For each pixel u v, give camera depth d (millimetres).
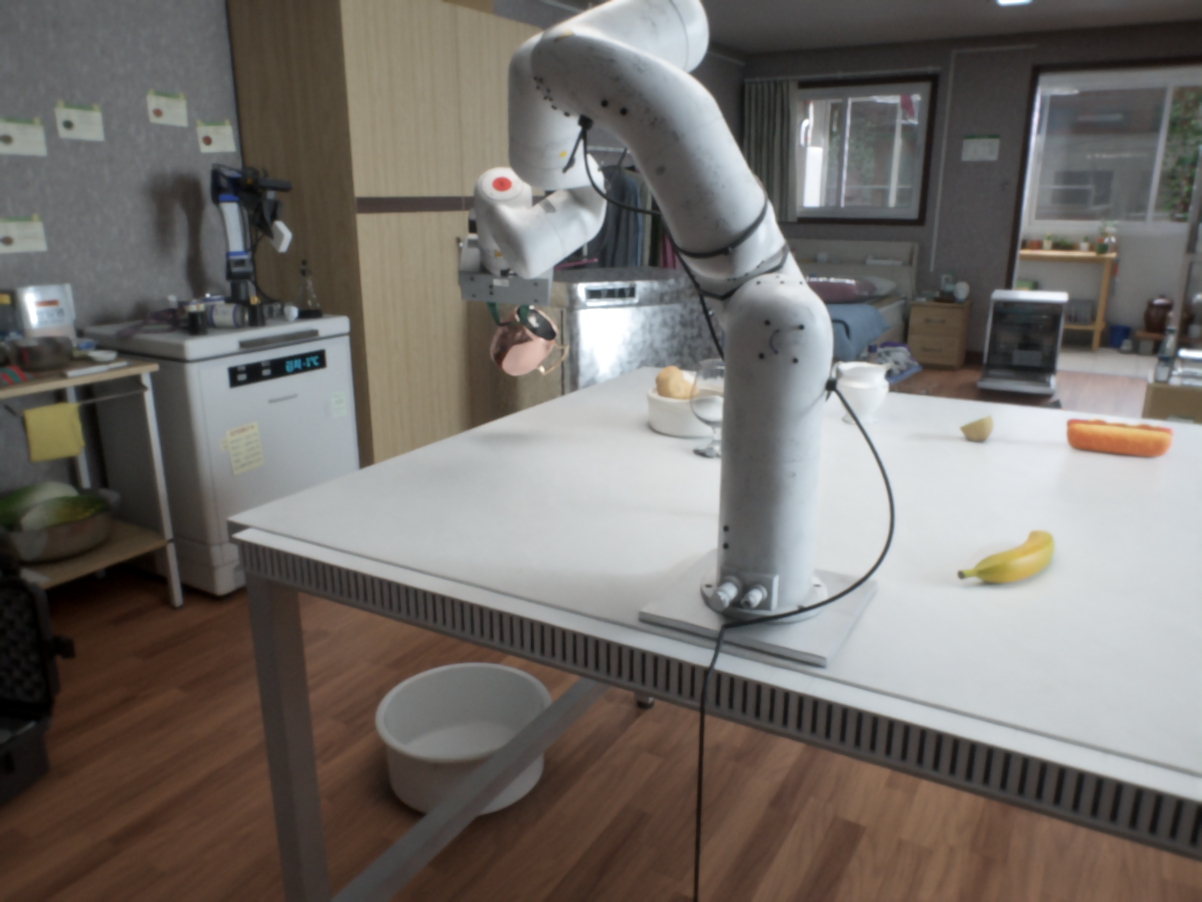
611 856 1794
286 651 1181
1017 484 1268
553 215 1116
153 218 3116
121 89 2954
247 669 2495
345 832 1860
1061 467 1347
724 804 1947
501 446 1455
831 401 1771
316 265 3312
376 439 3400
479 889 1708
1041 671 772
